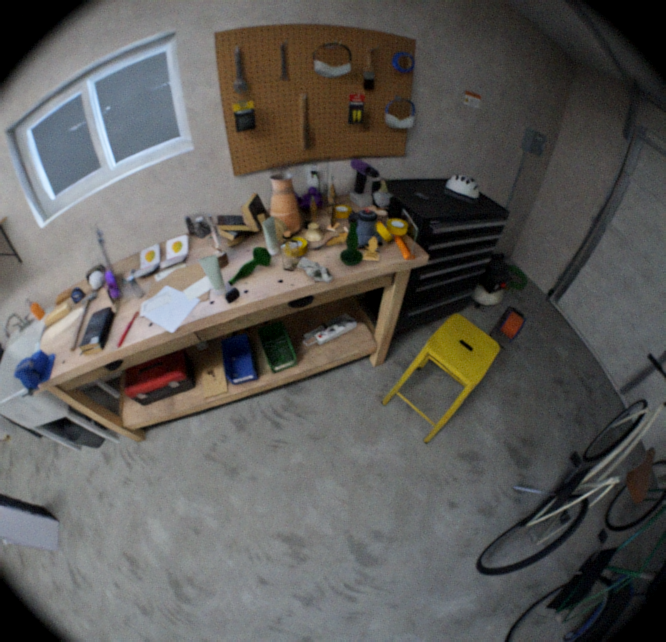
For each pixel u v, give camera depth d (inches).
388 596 31.76
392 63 27.89
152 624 19.04
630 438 25.72
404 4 17.23
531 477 44.85
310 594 32.38
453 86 34.25
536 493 42.00
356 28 21.25
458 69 30.60
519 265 93.91
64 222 26.17
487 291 71.36
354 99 31.55
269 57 22.84
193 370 53.18
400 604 30.21
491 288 69.37
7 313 25.85
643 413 27.22
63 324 28.66
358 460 51.24
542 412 55.21
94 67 10.73
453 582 32.12
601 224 48.82
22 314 29.53
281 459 51.08
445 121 41.60
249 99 27.88
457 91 35.38
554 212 67.25
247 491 46.16
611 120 25.69
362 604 30.80
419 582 33.29
